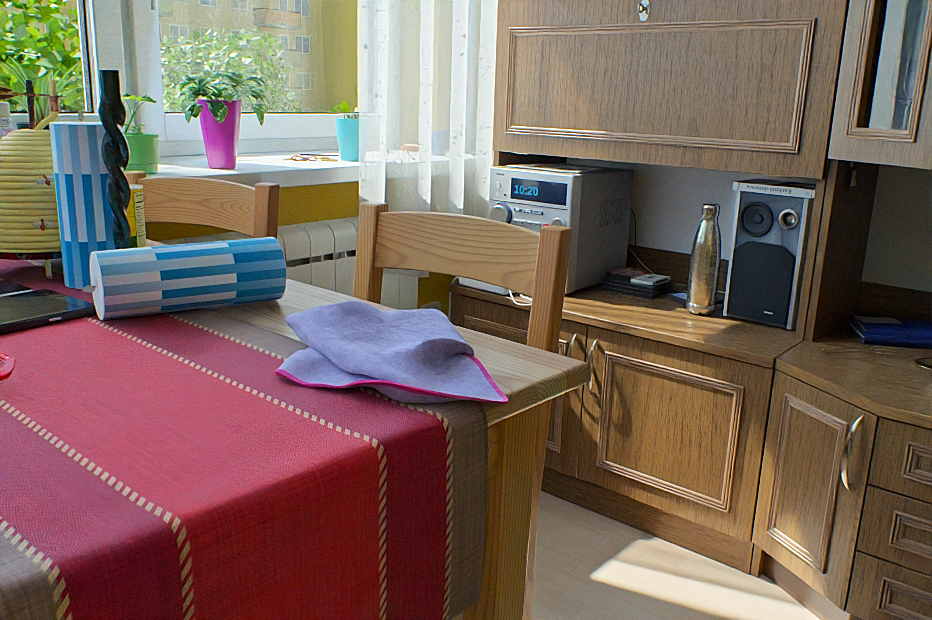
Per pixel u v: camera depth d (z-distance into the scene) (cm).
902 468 139.2
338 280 214.8
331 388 71.0
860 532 146.1
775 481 165.0
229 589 51.0
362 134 201.9
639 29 185.4
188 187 142.1
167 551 47.1
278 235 198.9
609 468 194.4
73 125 96.9
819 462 154.0
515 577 84.3
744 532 174.6
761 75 169.8
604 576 175.5
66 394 67.8
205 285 91.2
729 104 175.2
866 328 174.7
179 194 143.0
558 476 208.0
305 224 209.4
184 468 55.4
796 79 165.4
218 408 65.9
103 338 82.9
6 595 41.0
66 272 102.1
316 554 56.2
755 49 169.6
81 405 65.6
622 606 165.3
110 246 102.1
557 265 98.1
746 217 185.6
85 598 43.6
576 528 194.7
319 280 209.7
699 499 179.7
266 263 94.8
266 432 61.6
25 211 102.9
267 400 67.9
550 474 209.6
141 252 88.9
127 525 47.6
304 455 57.4
